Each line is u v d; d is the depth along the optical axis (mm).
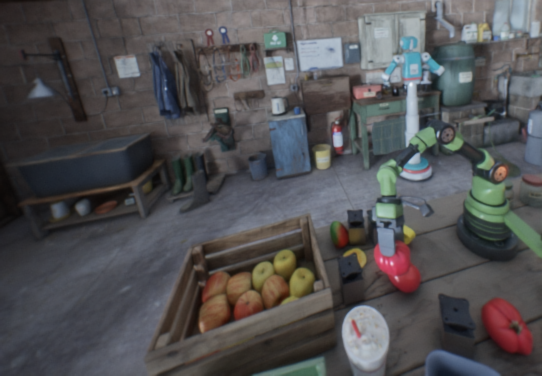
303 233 745
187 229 2105
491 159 704
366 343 438
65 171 2125
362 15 2824
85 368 1171
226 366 475
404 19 2883
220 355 469
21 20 2295
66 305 1507
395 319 593
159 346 444
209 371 466
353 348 437
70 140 2572
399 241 588
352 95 3157
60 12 2348
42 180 2102
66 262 1861
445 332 497
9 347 1298
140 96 2642
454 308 515
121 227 2218
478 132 3044
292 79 2982
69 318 1423
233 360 477
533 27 3522
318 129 3183
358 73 3162
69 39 2405
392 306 623
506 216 710
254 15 2746
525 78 3255
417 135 647
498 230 716
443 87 2971
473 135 3035
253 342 486
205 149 2905
